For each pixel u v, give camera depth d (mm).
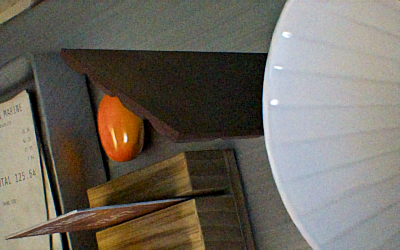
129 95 381
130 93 383
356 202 343
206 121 381
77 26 587
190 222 482
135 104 377
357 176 348
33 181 607
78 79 575
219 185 494
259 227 499
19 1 622
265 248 497
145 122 551
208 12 517
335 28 344
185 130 366
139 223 506
